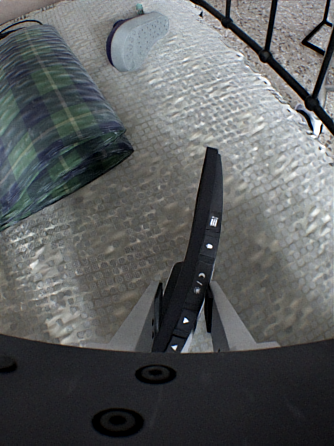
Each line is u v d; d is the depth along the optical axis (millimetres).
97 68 402
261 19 1392
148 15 383
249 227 277
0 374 51
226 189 309
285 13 1432
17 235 293
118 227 297
